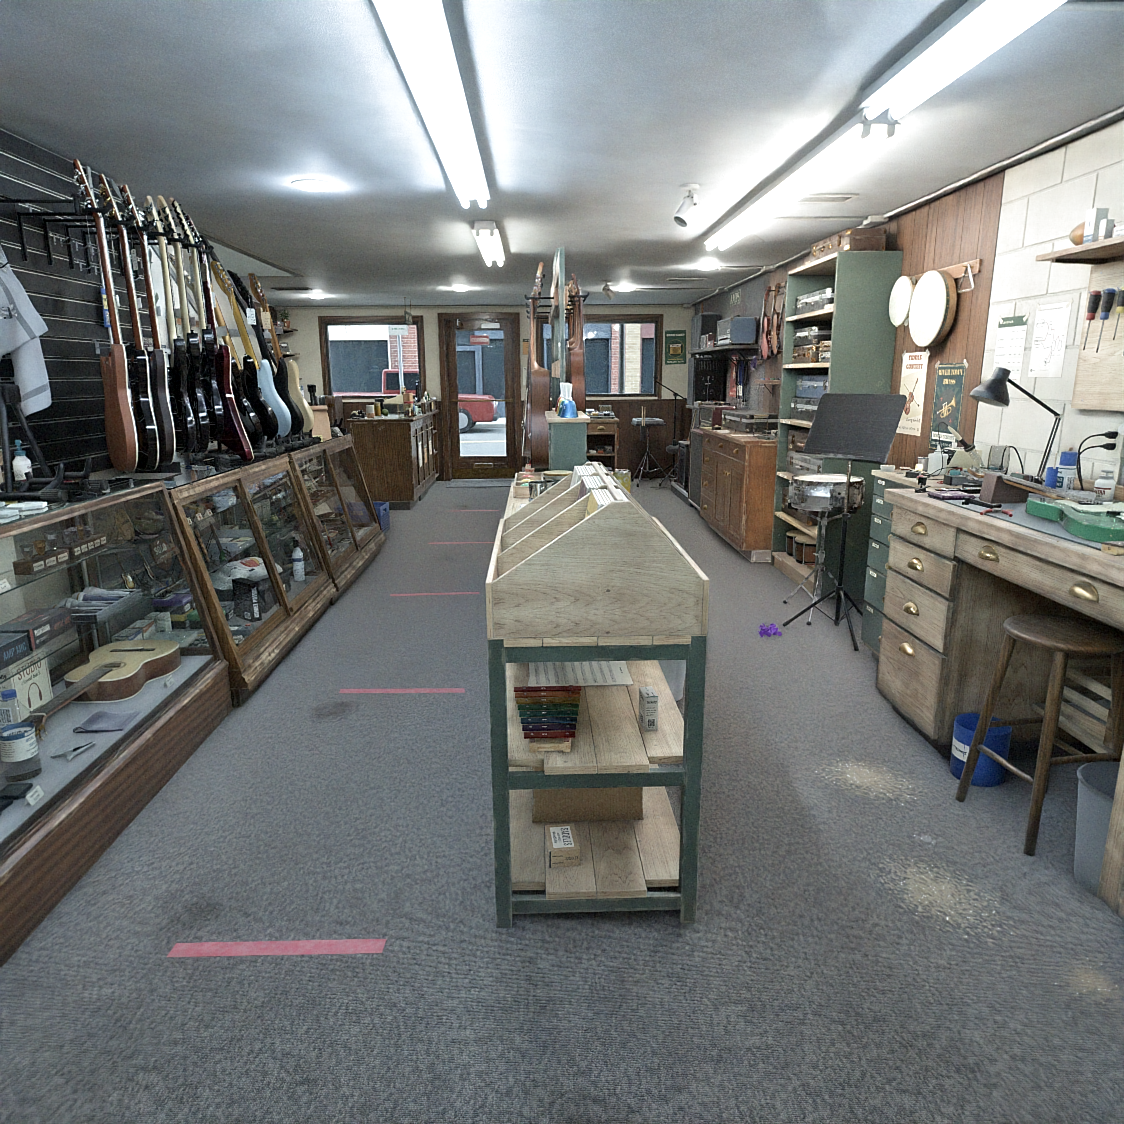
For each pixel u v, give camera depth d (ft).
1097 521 6.747
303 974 5.931
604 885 6.416
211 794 8.501
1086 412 9.510
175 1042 5.333
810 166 10.228
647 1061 5.156
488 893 6.840
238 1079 5.049
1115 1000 5.624
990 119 8.894
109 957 6.119
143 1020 5.518
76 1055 5.237
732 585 16.702
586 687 7.596
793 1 6.028
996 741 8.373
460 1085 4.993
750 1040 5.312
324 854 7.418
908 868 7.138
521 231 15.601
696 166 10.810
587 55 7.018
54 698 8.240
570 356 12.302
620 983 5.818
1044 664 8.799
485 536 21.985
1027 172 10.567
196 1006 5.637
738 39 6.707
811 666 12.063
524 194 12.404
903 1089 4.940
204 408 10.787
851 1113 4.783
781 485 17.958
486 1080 5.025
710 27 6.470
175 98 8.014
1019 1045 5.255
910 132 9.353
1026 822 7.849
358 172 10.983
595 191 12.240
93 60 7.039
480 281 23.863
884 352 14.520
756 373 23.560
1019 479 8.536
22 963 6.066
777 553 18.158
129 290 9.392
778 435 17.696
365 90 7.833
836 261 14.872
